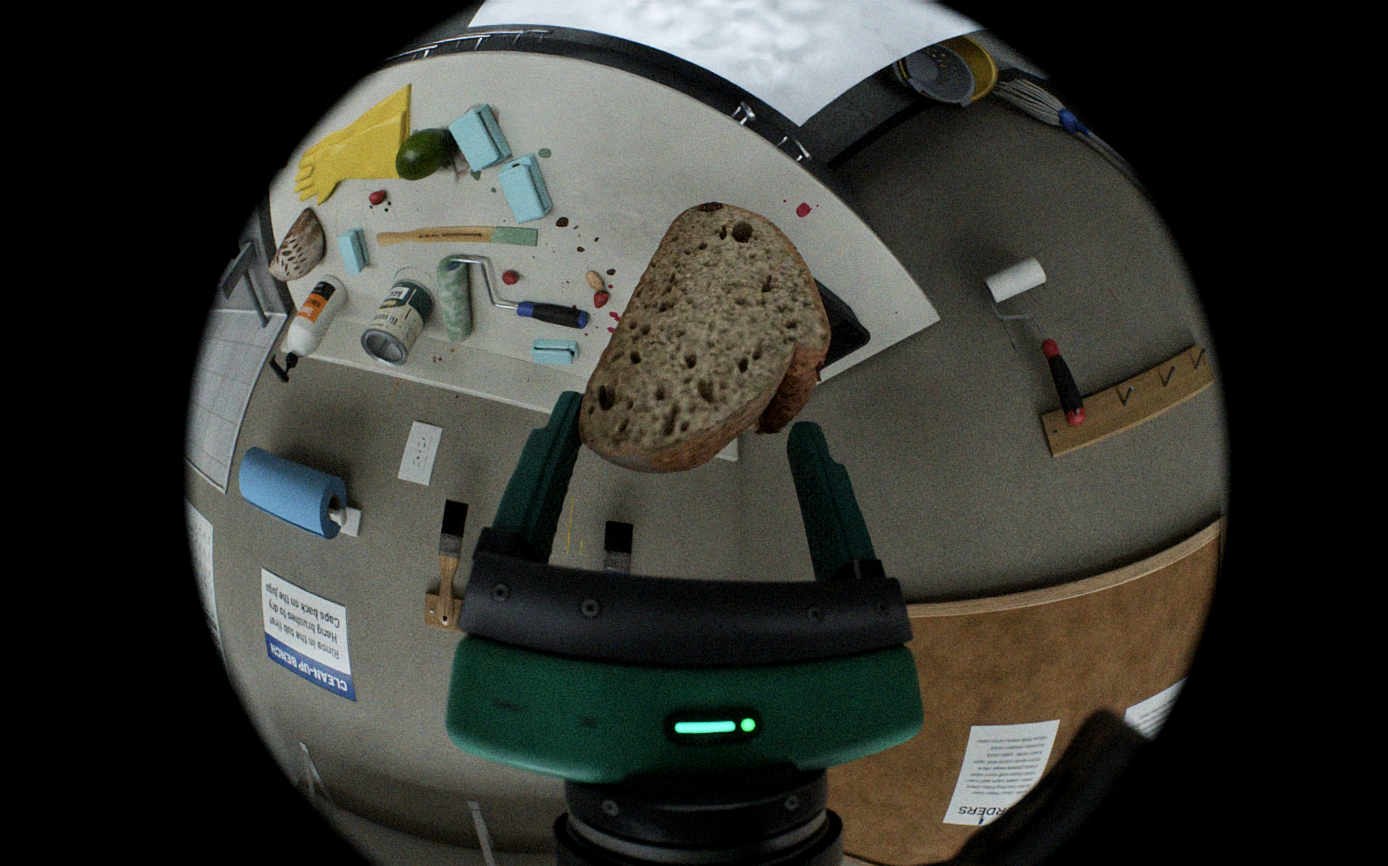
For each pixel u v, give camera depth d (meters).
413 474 0.438
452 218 0.261
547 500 0.094
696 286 0.131
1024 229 0.274
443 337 0.493
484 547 0.073
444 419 0.498
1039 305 0.285
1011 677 0.241
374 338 0.336
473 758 0.331
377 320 0.294
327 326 0.264
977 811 0.151
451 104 0.096
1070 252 0.201
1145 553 0.113
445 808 0.223
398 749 0.238
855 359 0.589
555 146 0.210
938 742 0.285
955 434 0.424
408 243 0.266
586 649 0.056
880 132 0.549
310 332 0.218
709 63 0.189
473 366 0.535
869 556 0.099
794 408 0.145
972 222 0.372
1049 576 0.251
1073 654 0.171
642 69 0.266
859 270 0.386
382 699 0.270
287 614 0.173
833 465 0.125
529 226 0.313
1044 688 0.188
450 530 0.416
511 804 0.319
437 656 0.379
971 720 0.261
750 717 0.051
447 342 0.506
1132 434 0.154
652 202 0.306
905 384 0.517
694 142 0.228
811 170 0.439
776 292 0.125
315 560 0.265
